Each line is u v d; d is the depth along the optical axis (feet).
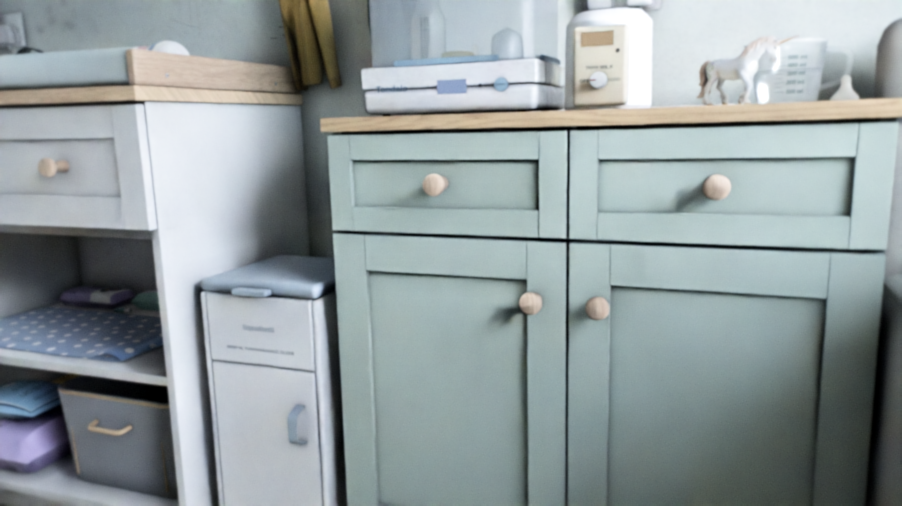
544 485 3.609
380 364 3.875
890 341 2.903
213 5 5.510
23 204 4.303
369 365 3.872
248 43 5.457
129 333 5.167
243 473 4.333
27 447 4.976
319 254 5.571
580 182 3.257
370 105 3.827
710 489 3.323
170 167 4.096
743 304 3.117
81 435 4.803
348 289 3.832
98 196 4.105
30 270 5.949
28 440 5.000
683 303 3.211
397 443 3.928
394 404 3.889
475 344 3.638
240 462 4.326
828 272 2.948
